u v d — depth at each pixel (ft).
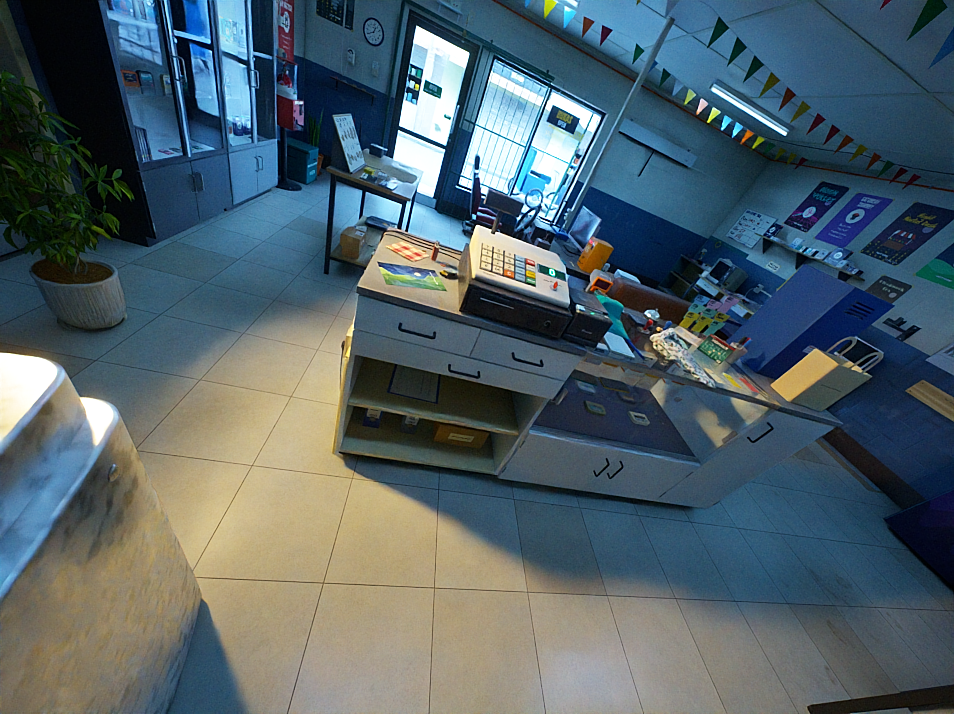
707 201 17.850
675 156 16.098
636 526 5.842
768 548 6.619
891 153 10.628
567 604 4.402
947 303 10.164
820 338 4.872
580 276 8.834
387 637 3.489
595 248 8.520
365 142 15.157
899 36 5.979
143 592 1.960
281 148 11.598
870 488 10.344
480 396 5.050
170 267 6.675
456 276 3.951
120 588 1.712
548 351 3.636
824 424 4.885
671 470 5.444
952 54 5.837
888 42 6.230
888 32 6.003
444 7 12.598
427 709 3.187
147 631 2.062
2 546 1.140
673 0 7.114
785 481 8.851
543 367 3.784
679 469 5.440
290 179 13.051
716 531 6.462
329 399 5.578
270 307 6.827
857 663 5.305
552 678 3.726
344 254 8.506
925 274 10.741
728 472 5.610
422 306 3.161
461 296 3.299
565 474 5.305
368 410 4.822
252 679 2.942
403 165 10.151
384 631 3.518
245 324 6.210
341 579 3.731
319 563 3.773
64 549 1.295
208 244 7.745
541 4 11.681
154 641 2.175
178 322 5.685
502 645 3.796
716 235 18.750
